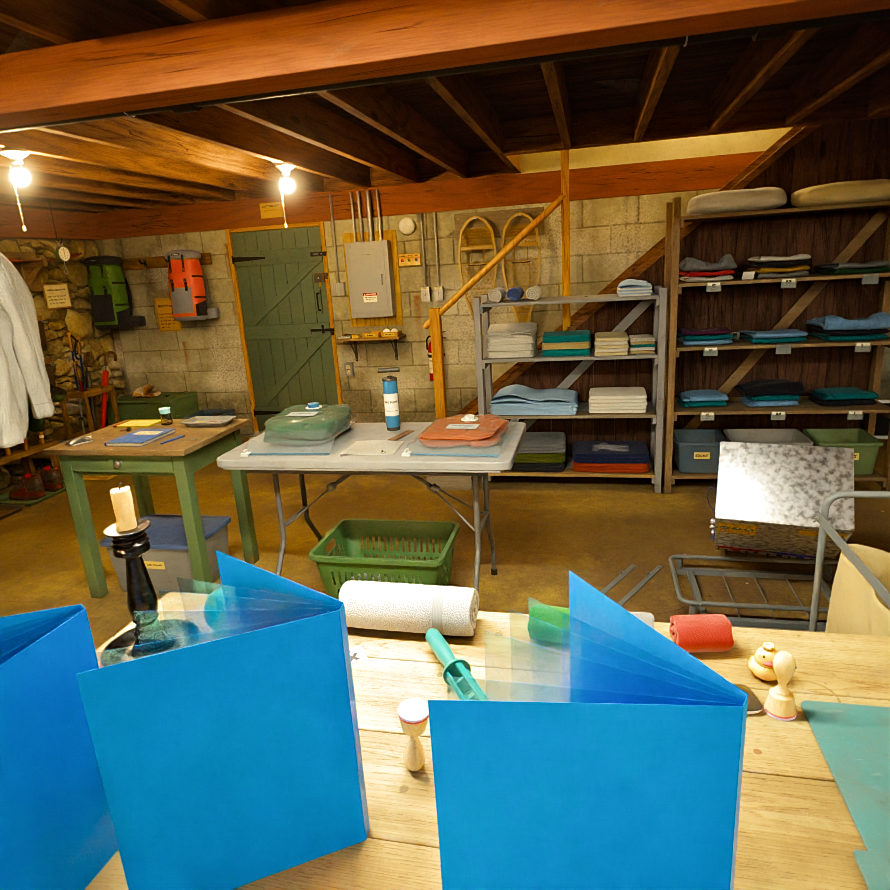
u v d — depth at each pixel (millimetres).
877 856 663
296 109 2983
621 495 3976
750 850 691
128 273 5816
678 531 3418
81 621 687
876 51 2422
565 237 4087
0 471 4824
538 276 4939
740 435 4091
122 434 3061
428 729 902
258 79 1634
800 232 3777
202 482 4756
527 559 3210
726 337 3681
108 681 588
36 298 5177
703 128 3664
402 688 993
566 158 3962
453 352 5353
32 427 4717
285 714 661
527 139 3881
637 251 4834
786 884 652
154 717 611
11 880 611
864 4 1379
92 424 5339
